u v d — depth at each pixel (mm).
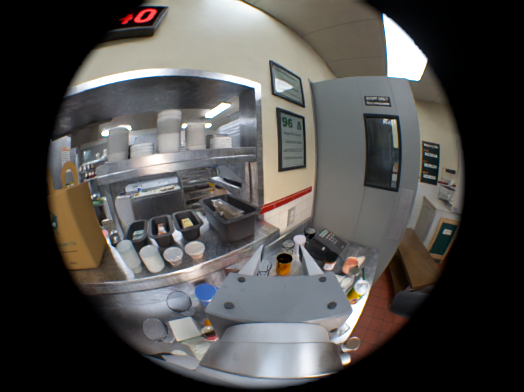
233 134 774
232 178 855
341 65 1006
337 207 834
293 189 760
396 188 465
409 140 342
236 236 422
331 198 867
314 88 786
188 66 301
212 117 4105
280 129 605
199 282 405
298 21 465
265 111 552
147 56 182
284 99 621
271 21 453
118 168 233
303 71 725
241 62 425
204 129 458
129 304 159
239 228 422
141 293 223
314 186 933
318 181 937
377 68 685
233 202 594
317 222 978
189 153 387
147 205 1757
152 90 317
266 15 410
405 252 591
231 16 291
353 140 675
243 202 534
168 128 357
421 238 629
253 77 480
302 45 711
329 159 841
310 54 801
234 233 413
